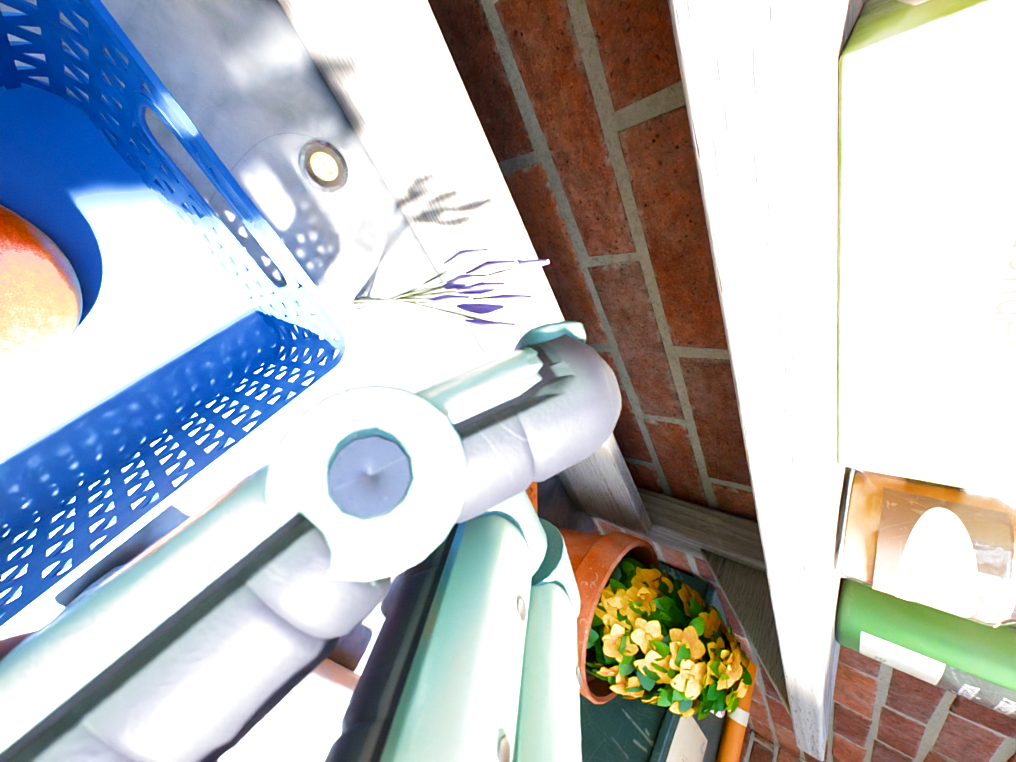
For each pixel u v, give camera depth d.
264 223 0.199
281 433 0.316
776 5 0.072
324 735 0.302
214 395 0.278
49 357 0.207
